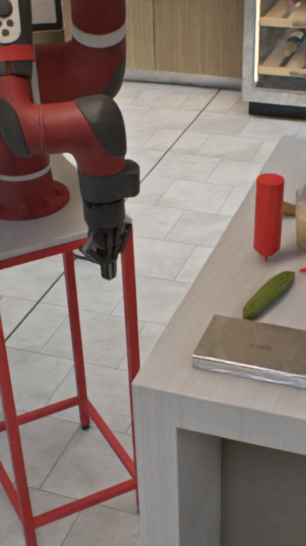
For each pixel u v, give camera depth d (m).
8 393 1.983
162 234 3.777
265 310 1.631
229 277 1.734
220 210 3.952
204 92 5.273
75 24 1.648
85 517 2.412
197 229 3.806
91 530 2.371
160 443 1.511
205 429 1.456
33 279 3.492
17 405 2.829
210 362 1.469
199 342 1.505
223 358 1.464
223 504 1.950
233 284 1.712
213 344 1.499
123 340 3.118
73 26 1.661
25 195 1.924
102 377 2.940
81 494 2.486
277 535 1.943
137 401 1.476
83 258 3.613
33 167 1.902
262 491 1.886
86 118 1.409
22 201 1.929
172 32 5.157
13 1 1.404
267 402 1.406
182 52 5.202
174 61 5.250
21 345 3.111
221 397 1.420
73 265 2.393
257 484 1.880
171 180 4.236
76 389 2.890
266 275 1.737
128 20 5.212
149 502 1.603
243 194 4.083
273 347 1.486
